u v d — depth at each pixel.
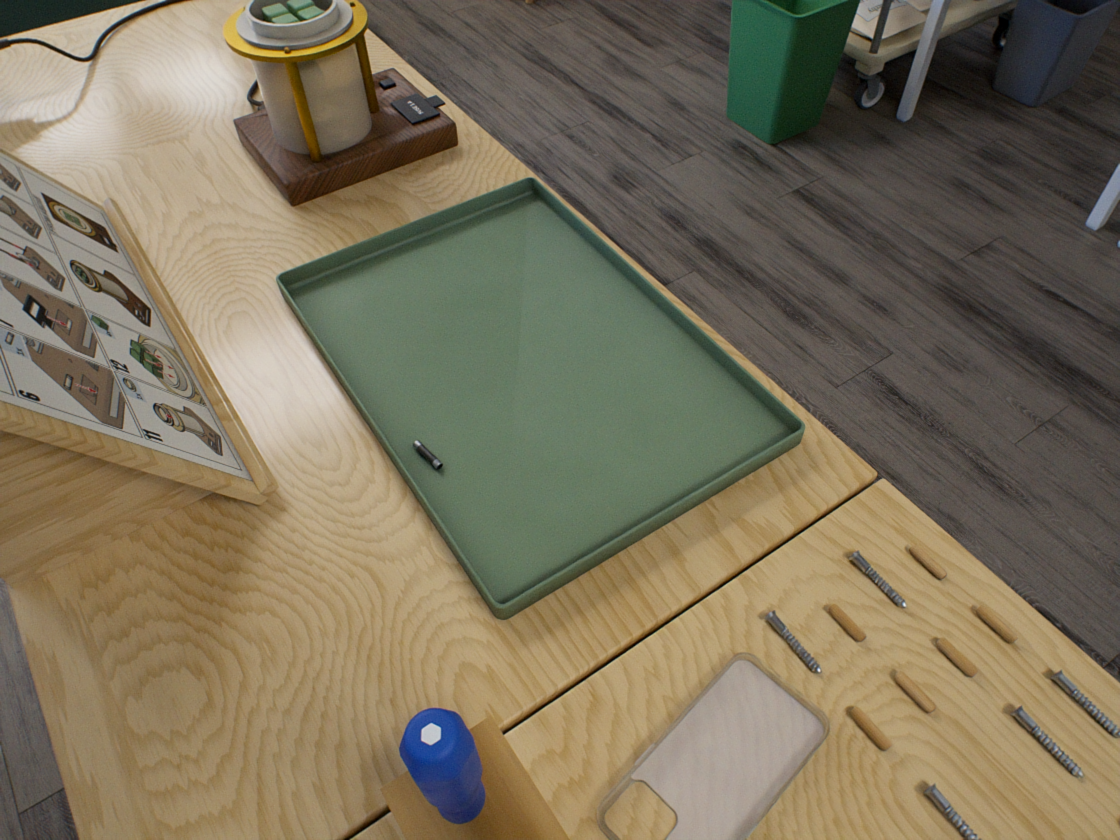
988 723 0.540
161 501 0.634
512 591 0.600
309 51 0.811
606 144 2.504
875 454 1.755
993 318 2.015
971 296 2.065
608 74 2.767
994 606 0.593
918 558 0.613
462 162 0.948
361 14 0.860
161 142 0.978
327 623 0.588
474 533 0.631
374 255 0.839
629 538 0.613
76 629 0.586
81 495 0.587
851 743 0.533
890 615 0.589
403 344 0.759
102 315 0.675
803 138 2.517
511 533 0.631
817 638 0.578
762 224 2.253
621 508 0.644
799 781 0.518
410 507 0.650
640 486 0.657
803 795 0.513
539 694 0.554
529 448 0.682
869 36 2.514
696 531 0.634
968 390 1.868
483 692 0.556
